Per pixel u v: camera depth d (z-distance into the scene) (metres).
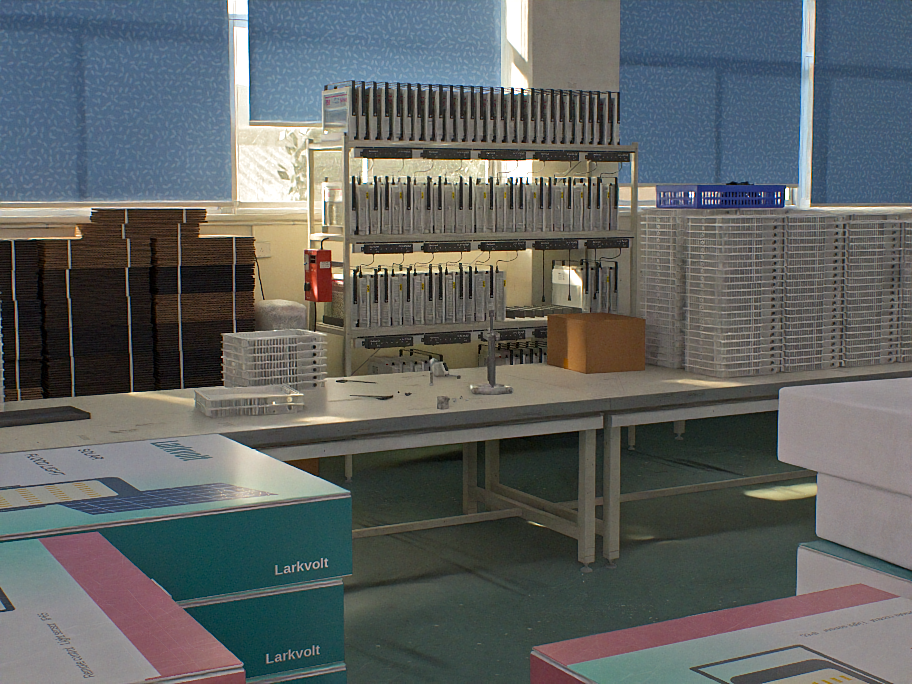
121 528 1.212
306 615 1.309
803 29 9.682
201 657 0.848
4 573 1.038
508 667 4.379
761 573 5.463
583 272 7.977
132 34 7.225
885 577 1.344
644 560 5.662
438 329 7.403
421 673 4.325
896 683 1.036
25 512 1.239
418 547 5.879
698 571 5.494
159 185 7.369
